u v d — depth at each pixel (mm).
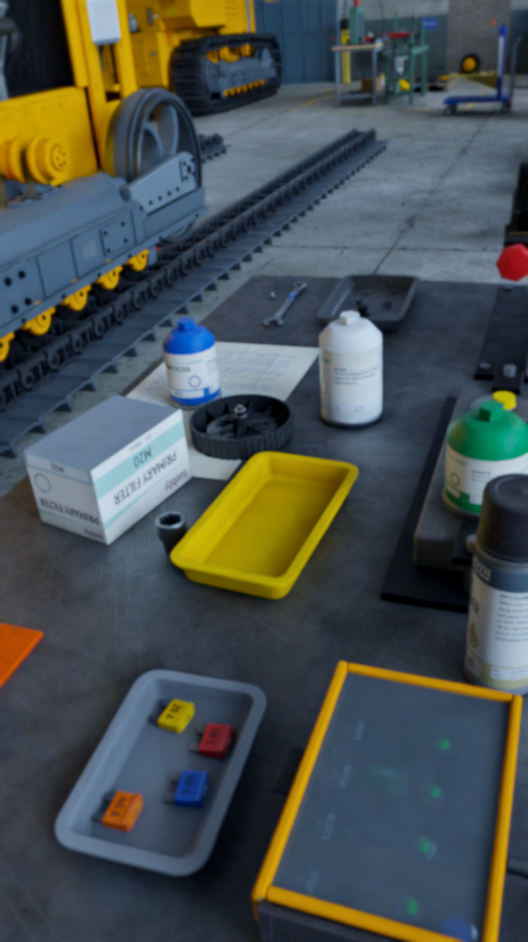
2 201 3505
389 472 1035
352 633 778
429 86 13440
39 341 3304
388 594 808
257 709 674
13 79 4429
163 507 1003
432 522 836
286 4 15808
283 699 710
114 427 975
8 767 666
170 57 12128
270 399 1188
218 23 12220
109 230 3637
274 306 1641
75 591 869
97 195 3584
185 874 552
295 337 1479
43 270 3204
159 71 11959
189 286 4472
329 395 1134
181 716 683
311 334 1486
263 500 992
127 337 3833
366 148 8201
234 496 966
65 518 962
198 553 893
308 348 1425
